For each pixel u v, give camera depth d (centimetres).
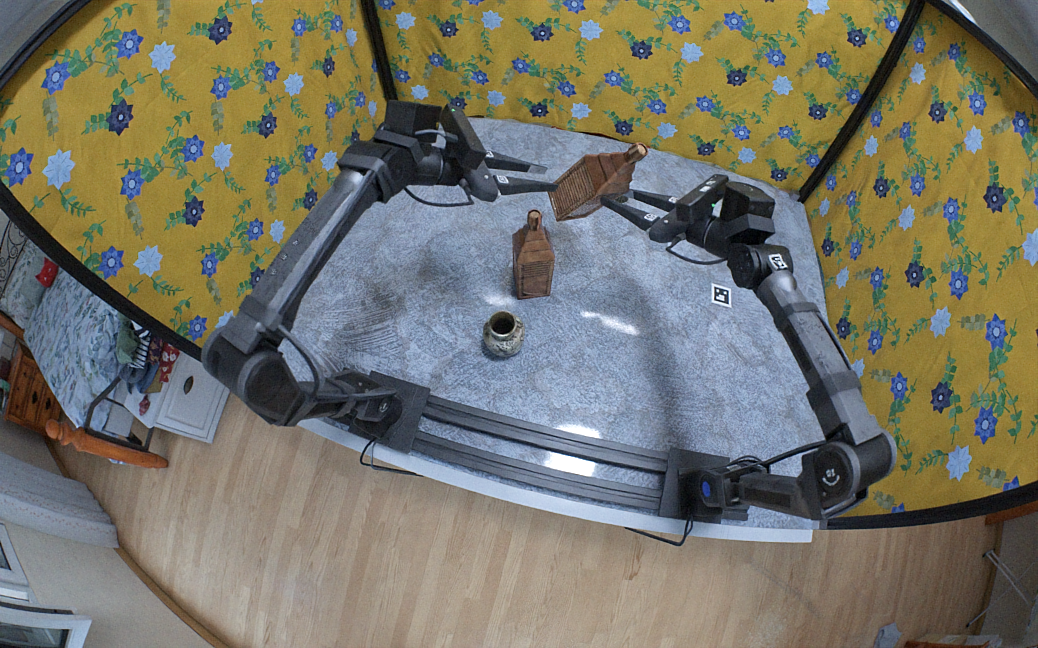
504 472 65.2
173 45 35.6
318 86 80.3
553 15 80.0
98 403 97.3
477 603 126.1
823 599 112.0
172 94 41.0
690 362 78.5
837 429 27.2
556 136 112.6
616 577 130.5
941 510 27.9
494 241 93.1
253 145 67.5
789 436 69.8
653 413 73.7
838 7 46.1
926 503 33.8
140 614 74.5
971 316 32.8
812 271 90.1
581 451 66.8
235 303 75.8
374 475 150.2
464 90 108.8
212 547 126.3
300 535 135.4
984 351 28.8
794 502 32.2
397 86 111.3
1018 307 20.5
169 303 56.1
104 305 111.6
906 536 116.8
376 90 107.5
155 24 29.0
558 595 127.7
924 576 98.9
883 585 106.2
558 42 87.4
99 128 28.4
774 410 72.7
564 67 94.0
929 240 45.4
